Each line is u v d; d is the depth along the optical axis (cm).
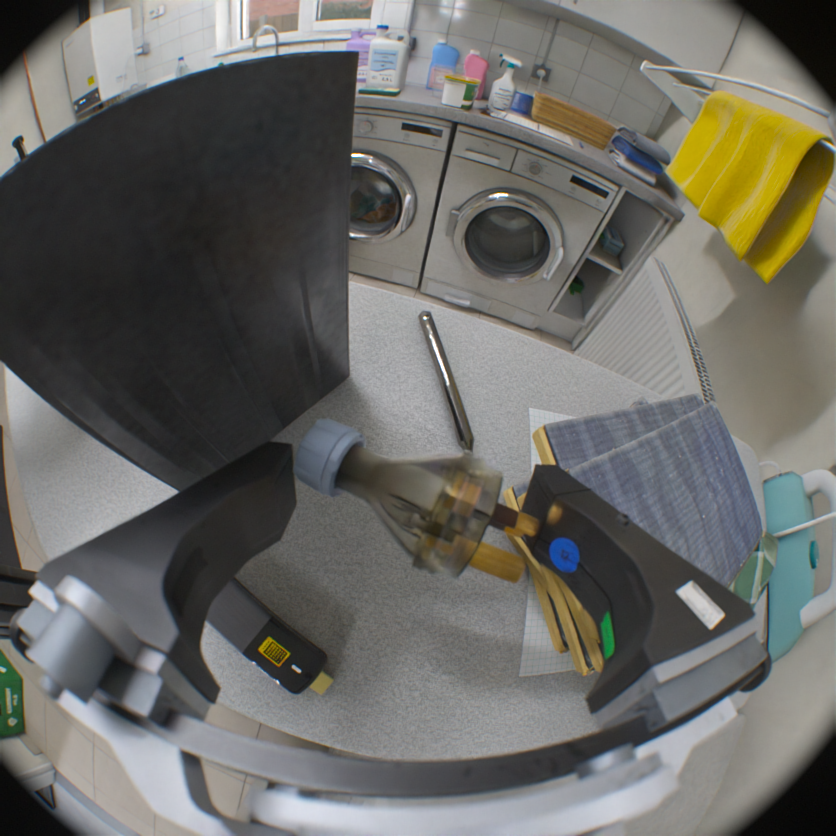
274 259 11.9
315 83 6.7
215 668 14.7
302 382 20.6
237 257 10.4
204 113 5.2
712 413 18.9
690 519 14.5
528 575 20.3
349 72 7.0
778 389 36.9
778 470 28.0
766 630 18.7
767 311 40.1
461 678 16.7
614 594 6.7
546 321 151.2
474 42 75.2
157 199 6.3
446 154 94.4
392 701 15.6
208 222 8.4
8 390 19.1
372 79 80.9
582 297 148.4
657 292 76.0
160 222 6.9
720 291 56.9
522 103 97.6
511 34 66.7
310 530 20.0
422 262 141.1
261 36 80.2
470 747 14.2
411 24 70.5
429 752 13.9
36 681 41.0
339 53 6.0
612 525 7.7
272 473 8.8
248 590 17.5
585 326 139.7
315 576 18.8
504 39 70.1
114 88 69.2
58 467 17.8
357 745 13.7
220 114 5.6
